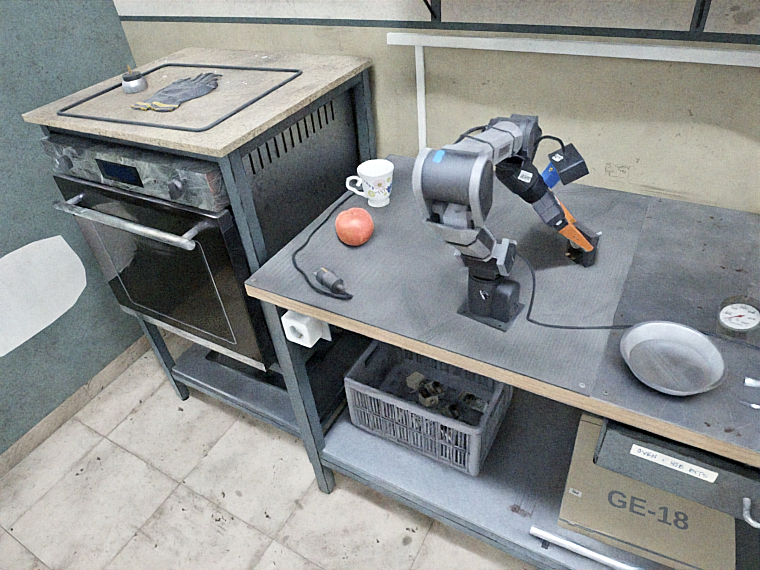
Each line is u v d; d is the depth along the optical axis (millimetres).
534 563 1238
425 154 615
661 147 1144
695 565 1130
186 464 1783
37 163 1649
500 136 726
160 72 1455
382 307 989
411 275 1057
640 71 1077
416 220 1217
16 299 1698
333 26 1375
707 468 769
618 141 1183
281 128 1139
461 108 1331
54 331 1845
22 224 1656
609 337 874
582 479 1313
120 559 1542
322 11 1365
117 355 2110
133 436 1896
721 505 799
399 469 1436
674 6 982
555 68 1159
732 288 937
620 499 1263
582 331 890
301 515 1601
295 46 1472
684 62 1027
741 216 1108
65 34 1621
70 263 1833
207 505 1655
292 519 1594
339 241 1179
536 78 1193
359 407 1481
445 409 1524
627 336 824
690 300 924
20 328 1733
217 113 1138
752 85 992
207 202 1080
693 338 817
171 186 1075
